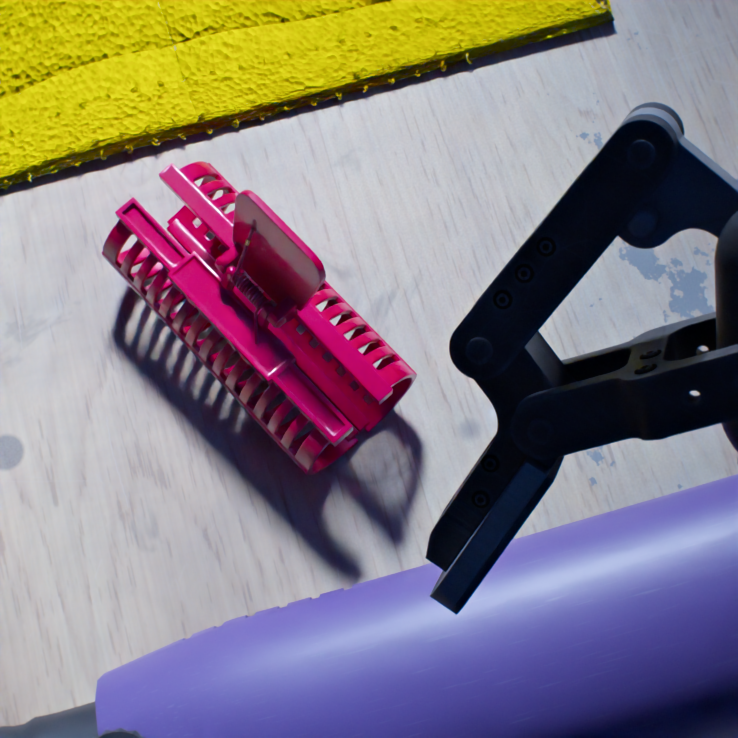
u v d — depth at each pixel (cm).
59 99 53.8
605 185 27.6
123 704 39.3
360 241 52.2
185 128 53.6
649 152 27.1
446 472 49.4
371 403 49.9
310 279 46.0
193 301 48.3
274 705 38.2
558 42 54.3
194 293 48.5
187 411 50.5
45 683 47.8
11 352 51.5
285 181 53.0
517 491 29.9
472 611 38.7
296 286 46.8
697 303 50.8
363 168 53.1
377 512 49.1
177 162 53.5
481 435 49.7
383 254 52.0
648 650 37.7
